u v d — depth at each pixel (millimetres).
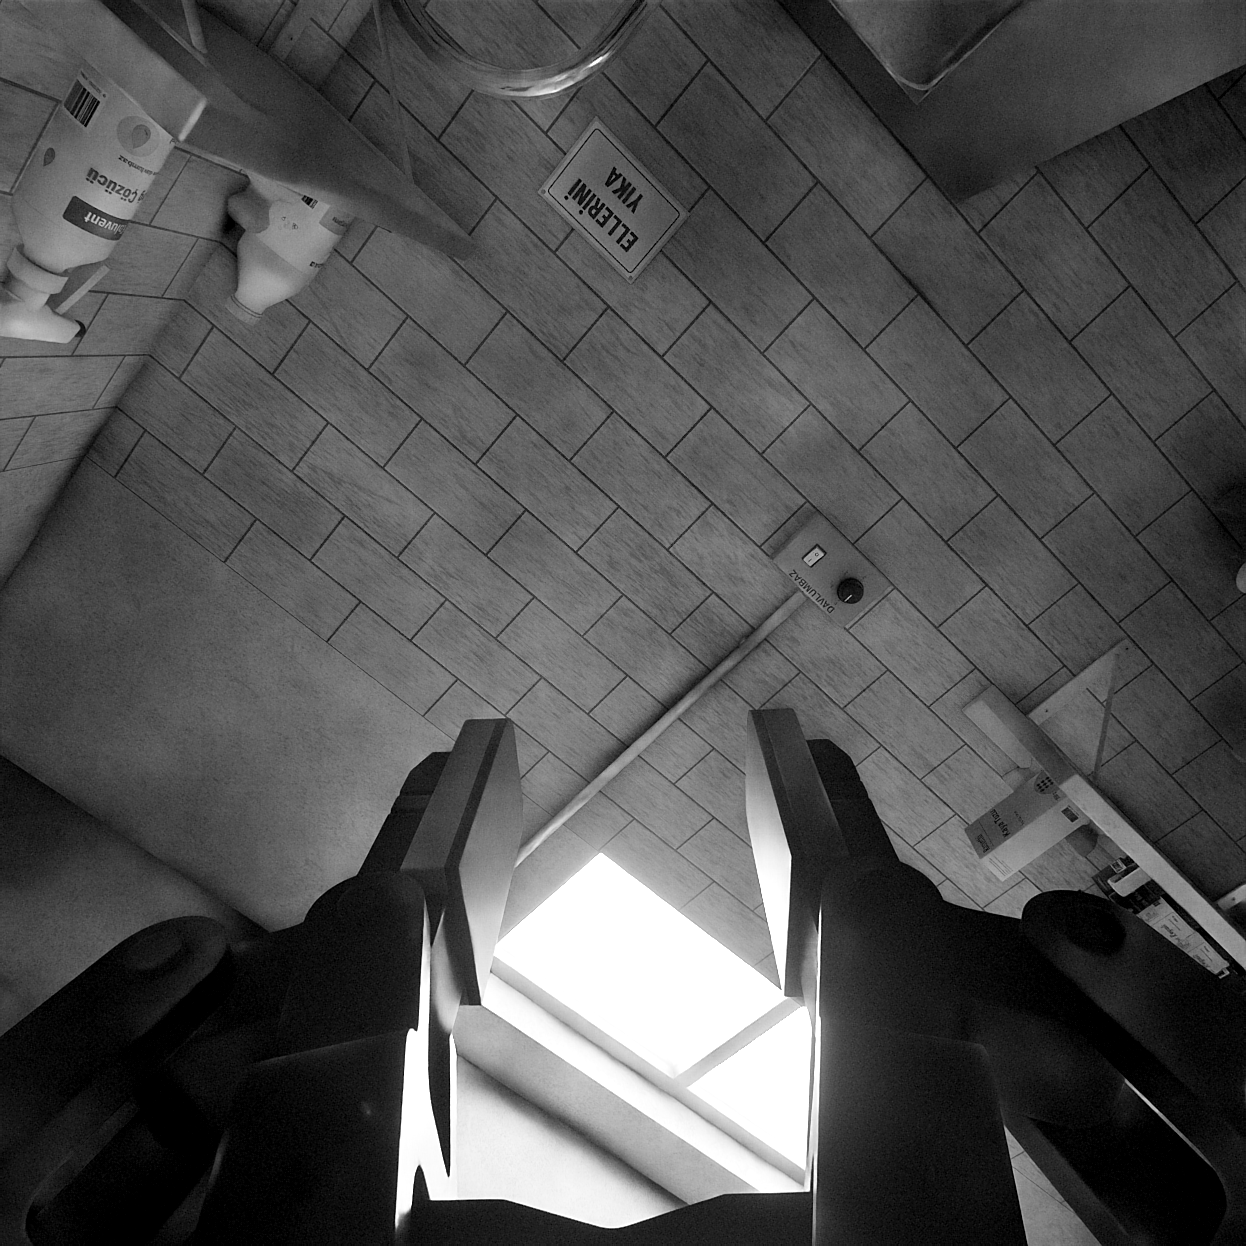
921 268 989
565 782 1295
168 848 1382
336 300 1032
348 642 1217
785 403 1057
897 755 1251
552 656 1211
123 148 516
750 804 118
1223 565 1114
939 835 1304
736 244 988
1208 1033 59
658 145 951
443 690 1241
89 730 1298
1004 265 983
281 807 1339
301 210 876
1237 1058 57
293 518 1146
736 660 1178
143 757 1313
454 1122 78
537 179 970
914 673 1197
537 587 1170
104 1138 605
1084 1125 71
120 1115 594
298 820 1347
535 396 1068
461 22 912
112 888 1295
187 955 71
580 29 910
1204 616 1143
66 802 1345
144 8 459
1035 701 1206
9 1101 58
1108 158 935
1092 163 938
